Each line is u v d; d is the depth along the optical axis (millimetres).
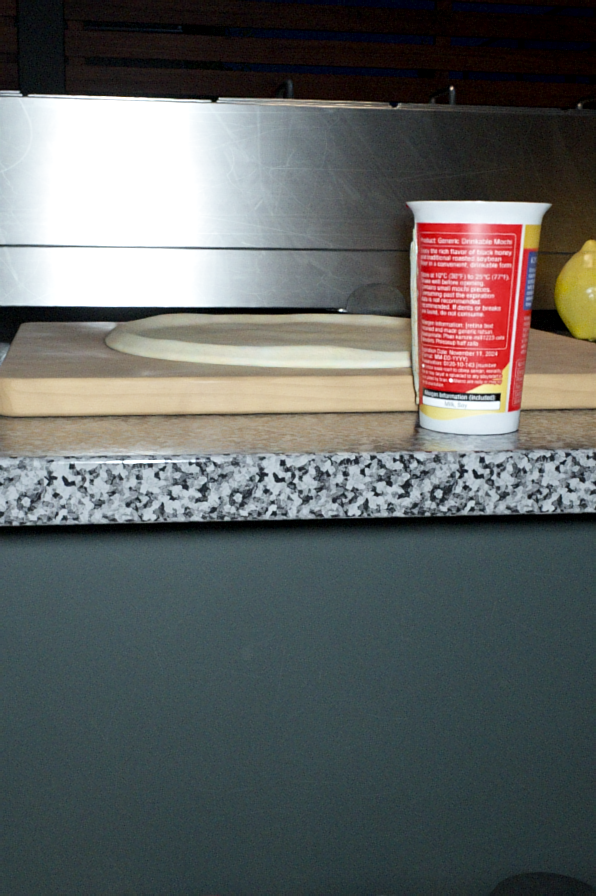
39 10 3120
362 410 625
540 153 1110
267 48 3219
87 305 1072
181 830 841
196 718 827
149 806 834
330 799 854
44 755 814
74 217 1056
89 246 1064
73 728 814
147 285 1077
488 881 888
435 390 568
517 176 1111
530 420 610
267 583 816
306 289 1100
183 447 521
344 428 577
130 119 1047
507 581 843
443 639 844
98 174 1052
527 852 888
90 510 501
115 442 530
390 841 868
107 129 1046
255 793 844
